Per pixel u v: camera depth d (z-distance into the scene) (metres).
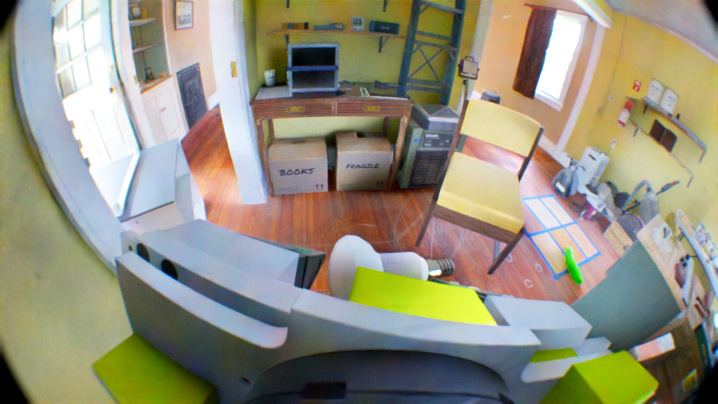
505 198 1.112
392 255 0.132
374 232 1.489
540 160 2.616
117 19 0.773
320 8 1.236
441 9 1.326
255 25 1.213
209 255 0.053
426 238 1.476
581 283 1.162
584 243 1.471
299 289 0.052
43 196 0.112
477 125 1.296
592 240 1.499
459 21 1.300
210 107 3.054
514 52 3.164
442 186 1.173
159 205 0.727
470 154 2.456
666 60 0.662
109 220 0.253
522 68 2.957
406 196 1.793
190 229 0.065
